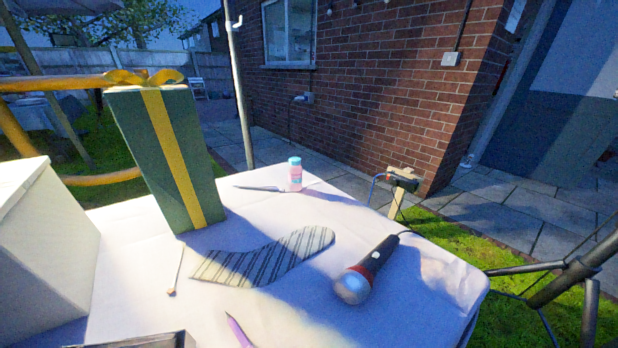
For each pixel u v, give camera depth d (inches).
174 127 12.10
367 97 73.42
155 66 237.96
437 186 72.02
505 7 41.08
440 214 62.68
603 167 103.86
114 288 11.65
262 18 106.24
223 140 120.30
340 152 94.22
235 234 16.14
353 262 14.10
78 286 10.36
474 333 32.28
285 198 20.93
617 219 62.16
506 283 41.35
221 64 277.90
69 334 9.32
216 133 132.96
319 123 98.54
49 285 8.53
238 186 22.28
